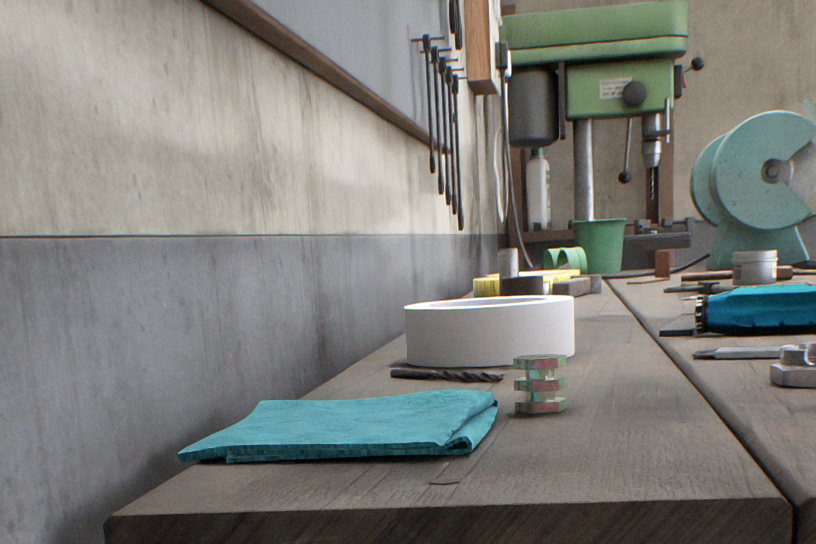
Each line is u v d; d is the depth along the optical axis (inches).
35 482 14.83
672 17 96.01
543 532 14.10
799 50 129.26
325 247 33.13
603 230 86.45
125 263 18.02
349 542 14.49
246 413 24.62
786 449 16.42
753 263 58.92
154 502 15.52
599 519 13.96
